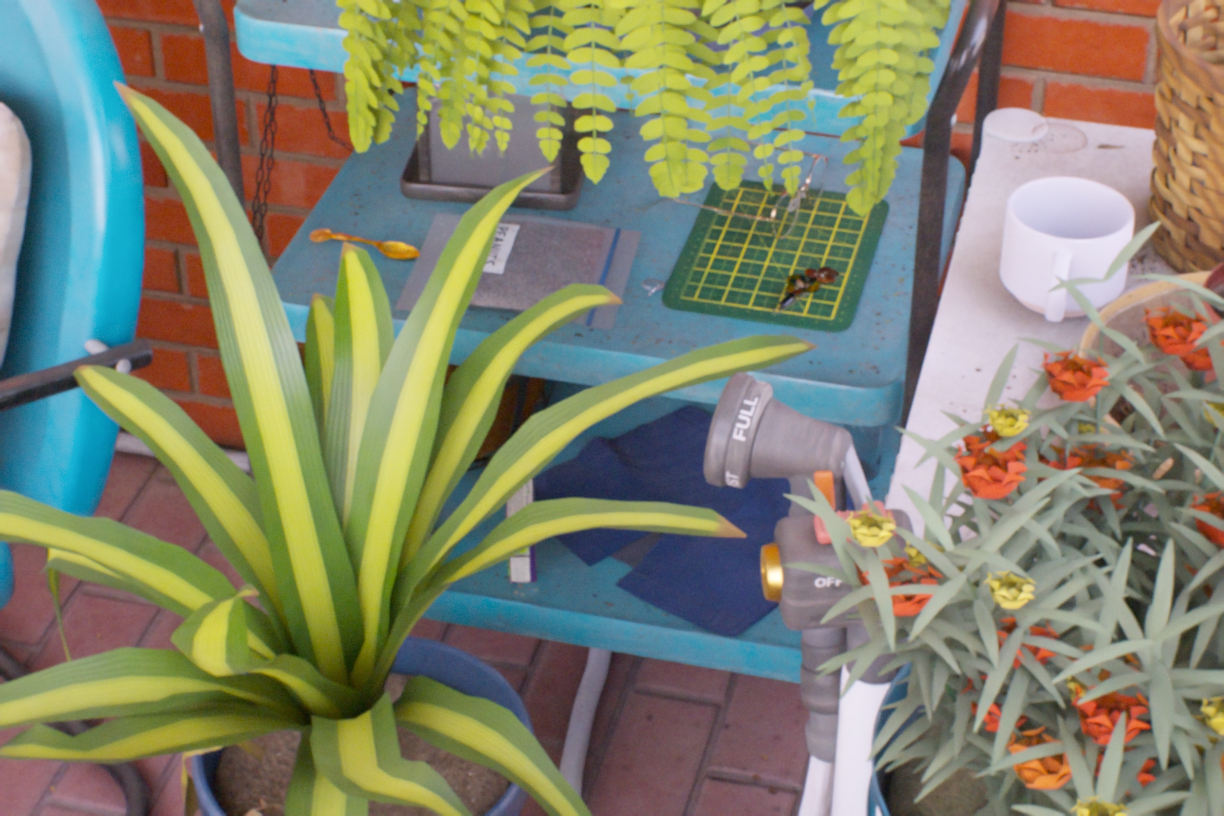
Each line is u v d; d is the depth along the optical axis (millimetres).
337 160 2755
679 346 2257
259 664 1972
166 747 1891
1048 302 1661
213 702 1994
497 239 2353
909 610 1162
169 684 1983
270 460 2054
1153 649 1108
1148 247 1781
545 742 2642
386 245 2384
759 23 1777
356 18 1859
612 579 2478
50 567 2061
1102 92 2470
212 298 2024
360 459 2082
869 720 1467
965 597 1162
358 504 2097
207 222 2028
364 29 1857
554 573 2486
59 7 2178
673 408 2711
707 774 2603
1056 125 1924
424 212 2444
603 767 2608
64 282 2229
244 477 2092
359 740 1856
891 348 2254
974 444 1283
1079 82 2472
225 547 2068
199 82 2738
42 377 2141
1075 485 1262
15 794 2576
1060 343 1683
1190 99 1671
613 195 2470
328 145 2742
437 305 2041
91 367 2090
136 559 1968
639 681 2718
